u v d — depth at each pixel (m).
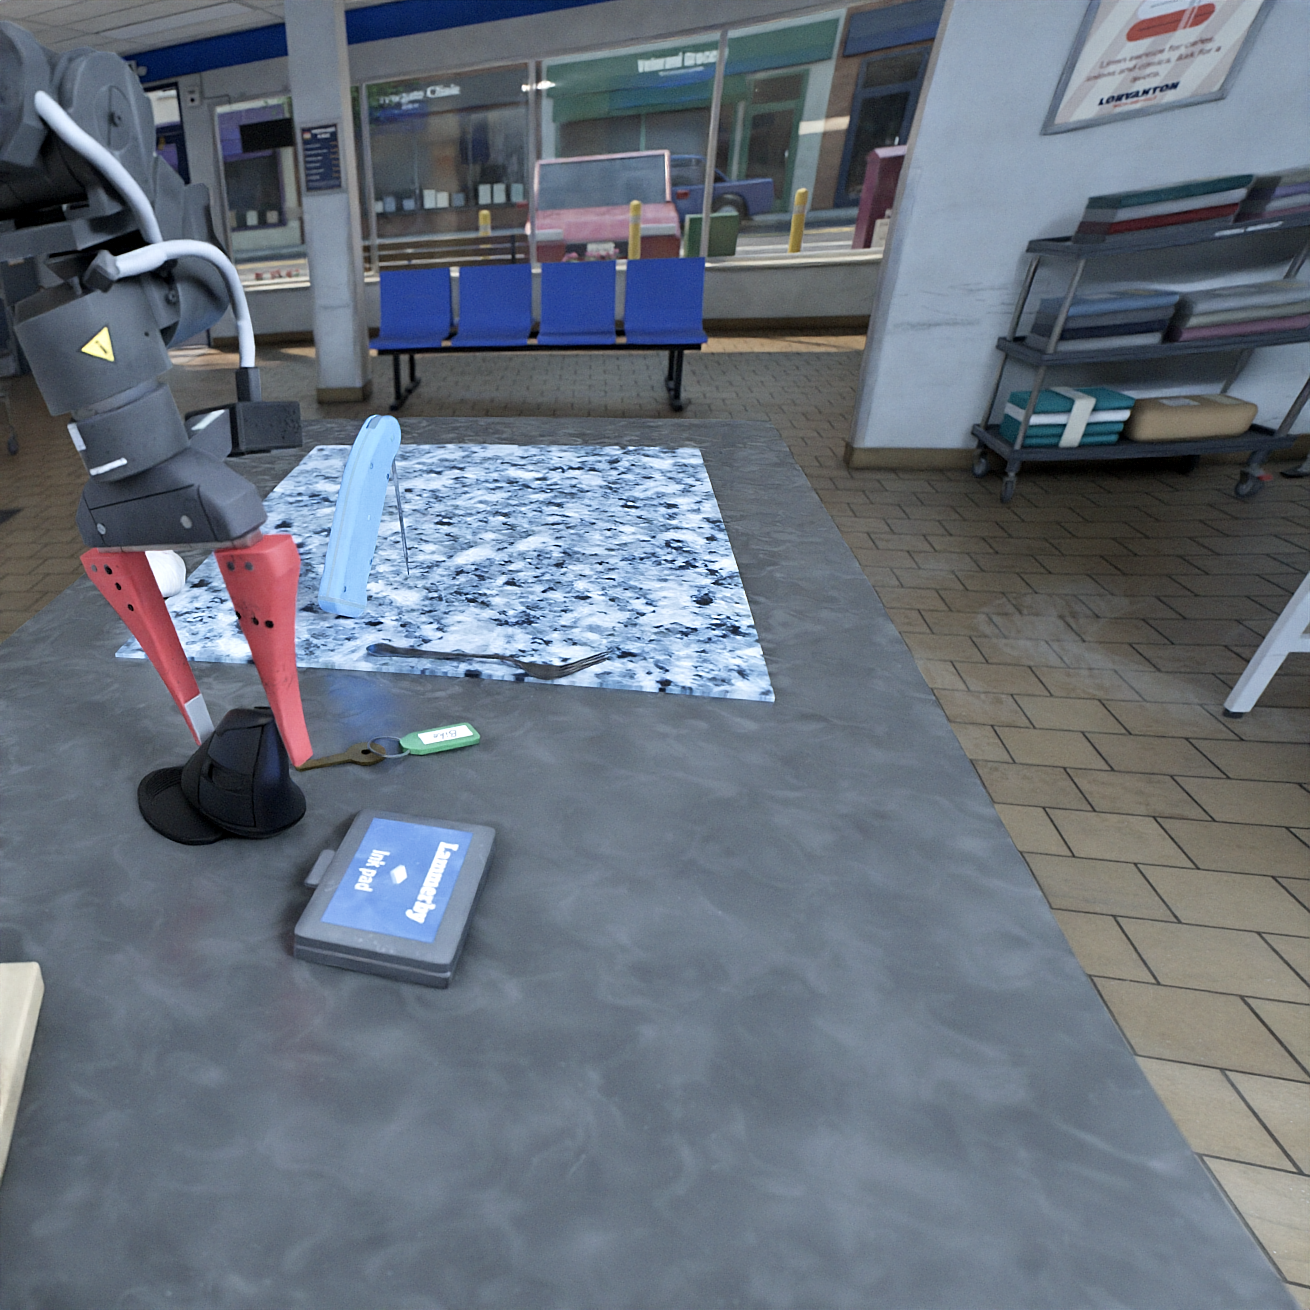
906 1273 0.268
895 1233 0.279
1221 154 3.111
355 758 0.574
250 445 0.459
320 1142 0.359
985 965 0.360
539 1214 0.315
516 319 5.757
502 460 1.056
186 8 6.621
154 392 0.422
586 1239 0.303
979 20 3.166
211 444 0.457
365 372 6.446
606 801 0.504
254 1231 0.332
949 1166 0.293
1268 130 3.048
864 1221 0.285
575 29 6.824
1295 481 3.241
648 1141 0.329
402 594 0.768
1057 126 3.214
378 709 0.625
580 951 0.416
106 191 0.365
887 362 3.820
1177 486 3.382
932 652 2.604
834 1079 0.332
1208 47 3.002
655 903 0.432
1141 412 3.280
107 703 0.691
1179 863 1.743
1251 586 2.633
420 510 0.940
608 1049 0.368
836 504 3.728
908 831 0.438
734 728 0.541
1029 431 3.409
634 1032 0.373
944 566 3.083
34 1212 0.353
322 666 0.686
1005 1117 0.303
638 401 5.610
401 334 6.073
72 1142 0.378
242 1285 0.315
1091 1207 0.272
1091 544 3.059
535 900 0.449
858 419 3.986
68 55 0.343
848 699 0.547
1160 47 3.038
